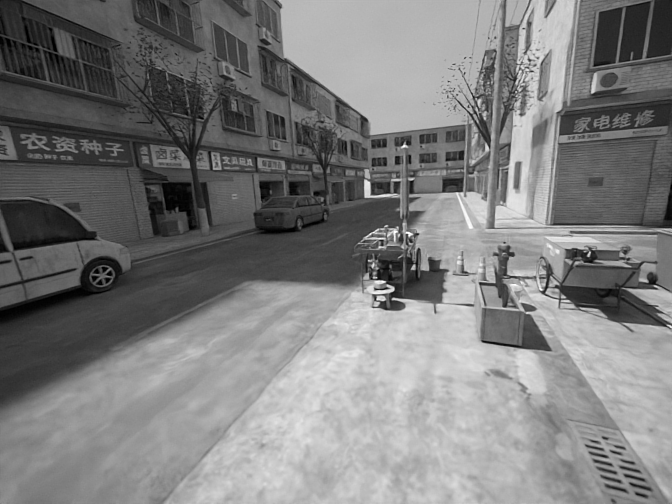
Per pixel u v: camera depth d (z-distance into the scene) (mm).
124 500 1668
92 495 1705
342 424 2128
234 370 2834
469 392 2389
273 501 1624
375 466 1798
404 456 1855
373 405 2298
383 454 1876
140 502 1653
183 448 1991
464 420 2112
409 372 2679
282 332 3544
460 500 1584
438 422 2105
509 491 1618
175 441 2051
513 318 2937
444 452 1870
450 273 5513
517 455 1826
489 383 2483
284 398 2422
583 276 3732
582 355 2809
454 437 1976
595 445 1869
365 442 1970
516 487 1637
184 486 1731
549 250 4311
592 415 2102
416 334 3346
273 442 2004
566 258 3760
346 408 2280
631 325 3319
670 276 4148
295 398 2416
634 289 4340
